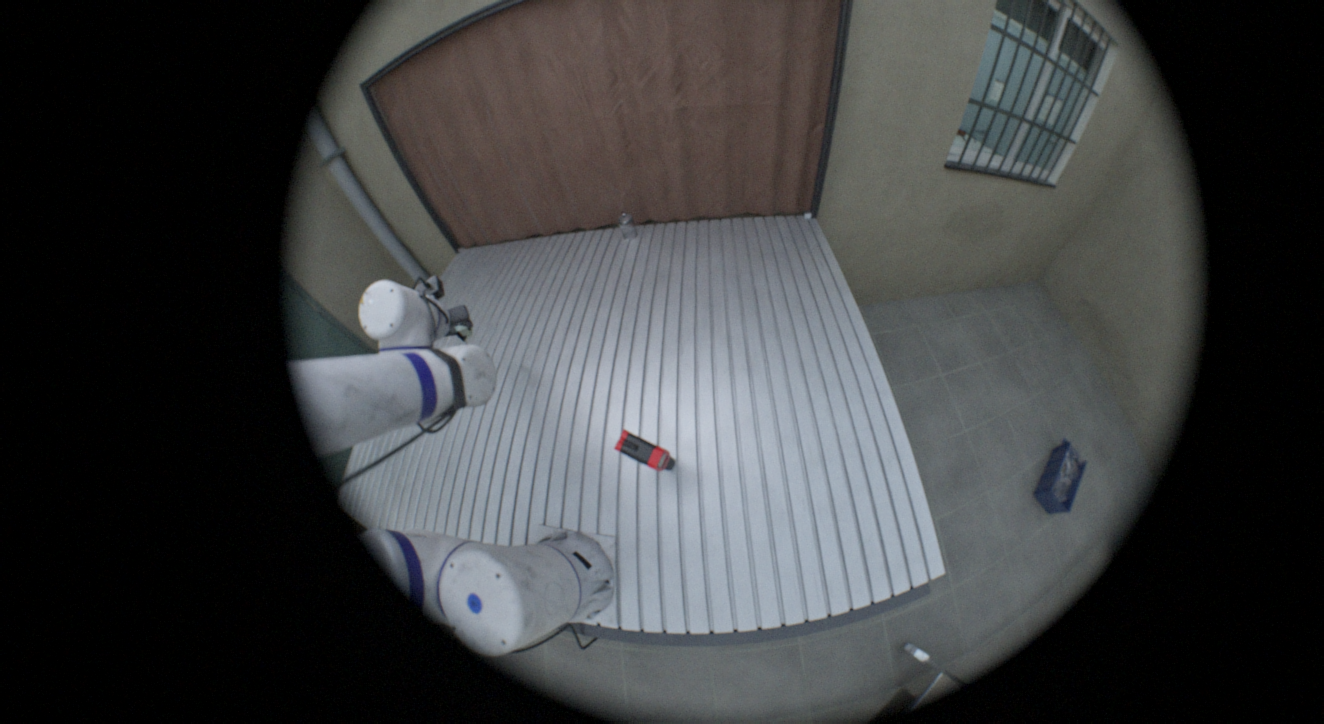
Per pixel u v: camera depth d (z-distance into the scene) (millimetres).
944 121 953
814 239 1088
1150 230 854
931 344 1669
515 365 676
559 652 451
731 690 434
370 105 429
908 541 396
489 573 162
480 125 712
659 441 585
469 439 497
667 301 882
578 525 419
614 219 1138
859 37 723
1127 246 1076
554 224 1107
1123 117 750
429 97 556
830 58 748
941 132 993
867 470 522
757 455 560
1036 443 1078
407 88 492
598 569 326
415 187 738
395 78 440
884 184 1192
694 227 1135
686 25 645
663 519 452
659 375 694
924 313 1854
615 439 568
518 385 633
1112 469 757
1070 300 1683
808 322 817
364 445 359
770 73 774
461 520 346
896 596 315
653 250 1036
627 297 890
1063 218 1451
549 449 528
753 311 845
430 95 554
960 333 1717
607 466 521
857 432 588
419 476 379
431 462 419
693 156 986
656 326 801
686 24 643
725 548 424
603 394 646
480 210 955
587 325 793
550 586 213
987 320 1784
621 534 419
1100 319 1350
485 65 566
